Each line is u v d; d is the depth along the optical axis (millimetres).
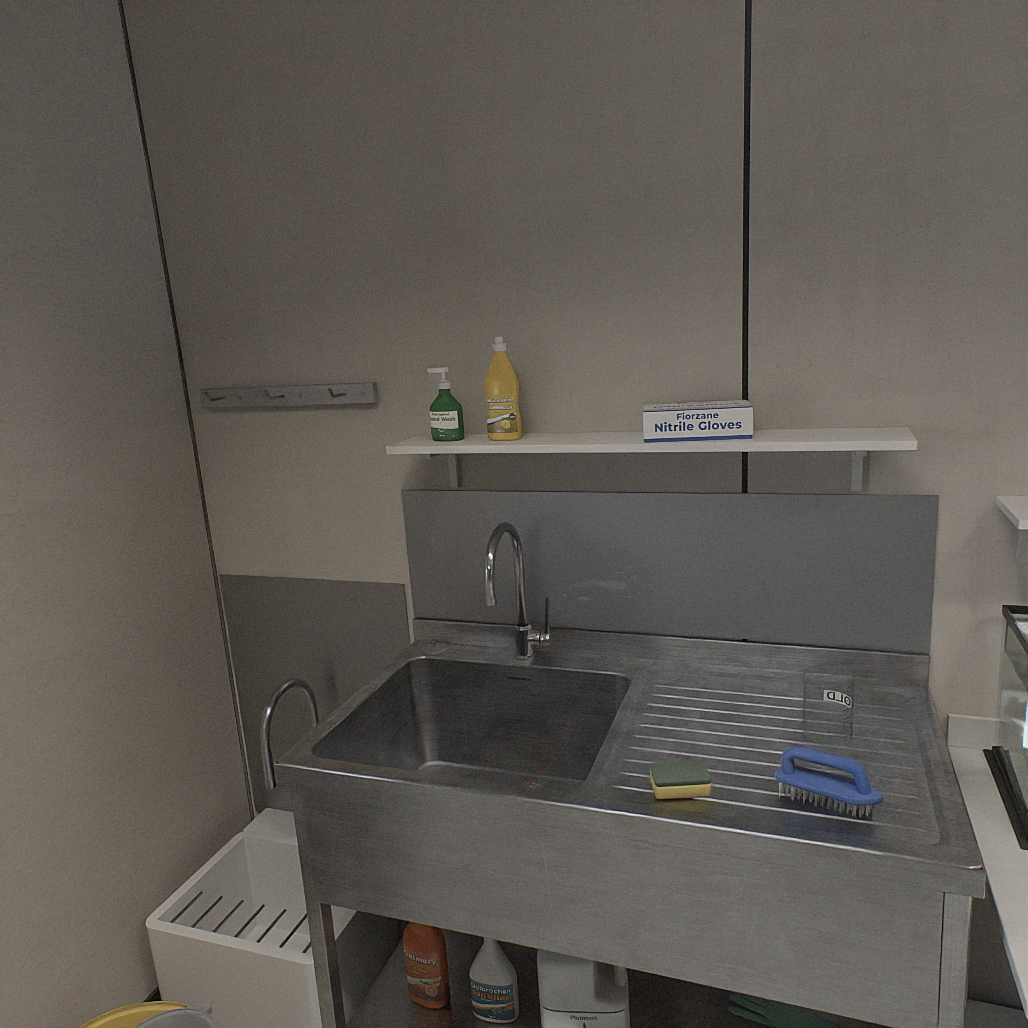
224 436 2186
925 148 1505
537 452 1718
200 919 2022
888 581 1701
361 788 1511
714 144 1618
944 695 1727
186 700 2218
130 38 1991
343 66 1832
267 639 2297
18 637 1748
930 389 1596
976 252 1517
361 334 1977
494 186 1783
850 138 1540
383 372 1982
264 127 1931
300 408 2086
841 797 1298
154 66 1988
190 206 2049
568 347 1814
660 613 1886
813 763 1459
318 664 2258
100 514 1939
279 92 1897
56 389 1822
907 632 1714
